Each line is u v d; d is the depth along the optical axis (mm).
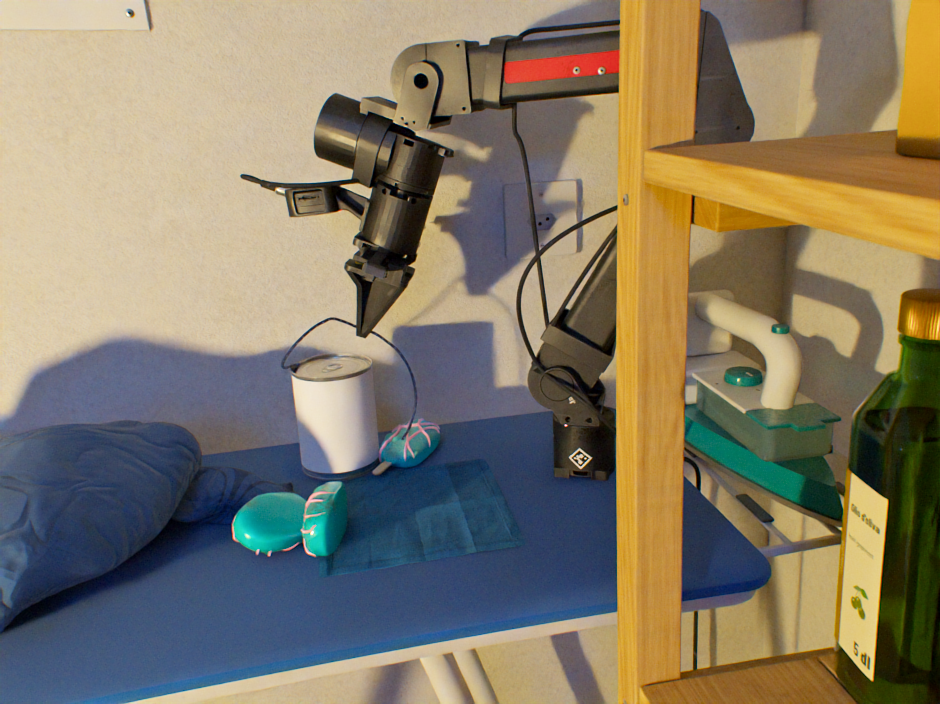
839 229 309
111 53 860
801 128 1022
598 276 766
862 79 908
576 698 1215
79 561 632
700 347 961
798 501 776
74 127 872
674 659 587
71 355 936
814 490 762
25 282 905
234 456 923
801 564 1128
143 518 687
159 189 905
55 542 622
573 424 800
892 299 895
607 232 1022
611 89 715
